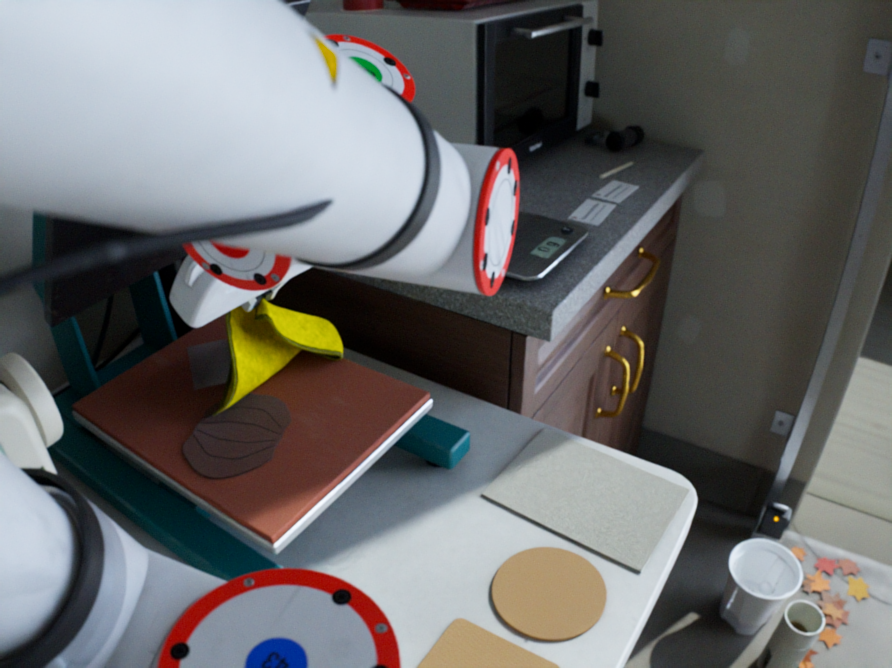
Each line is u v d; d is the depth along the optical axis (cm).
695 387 151.1
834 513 155.5
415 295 83.7
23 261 78.6
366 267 28.1
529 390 83.1
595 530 63.6
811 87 108.6
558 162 115.3
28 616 26.3
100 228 54.8
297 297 96.9
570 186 105.5
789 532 151.8
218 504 55.1
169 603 32.4
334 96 18.7
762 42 110.0
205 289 51.2
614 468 70.7
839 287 113.1
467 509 67.0
